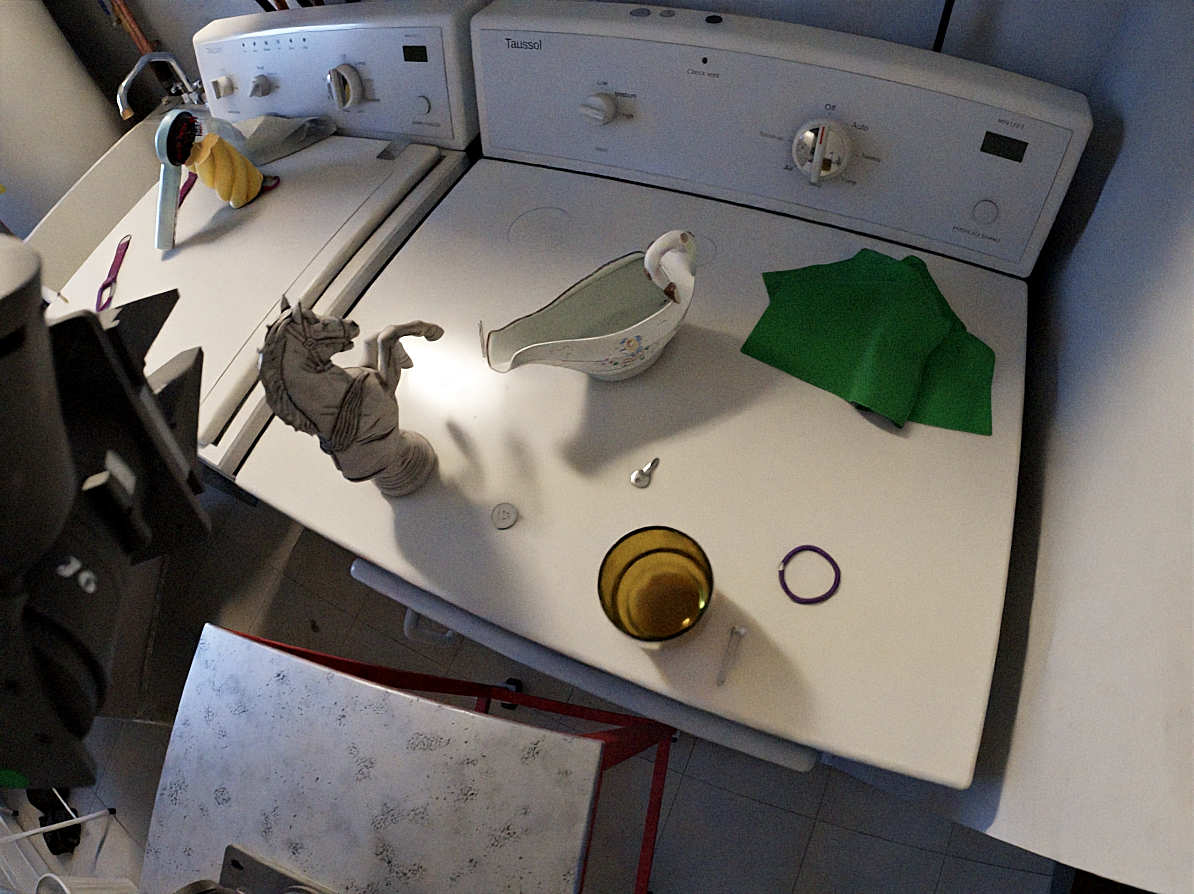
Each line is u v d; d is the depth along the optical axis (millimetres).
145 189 1127
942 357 528
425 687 785
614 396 524
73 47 1074
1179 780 212
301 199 683
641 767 1127
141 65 823
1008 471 477
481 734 381
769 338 552
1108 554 360
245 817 335
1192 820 191
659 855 1034
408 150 723
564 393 527
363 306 592
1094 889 930
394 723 383
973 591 426
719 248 617
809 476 480
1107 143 525
